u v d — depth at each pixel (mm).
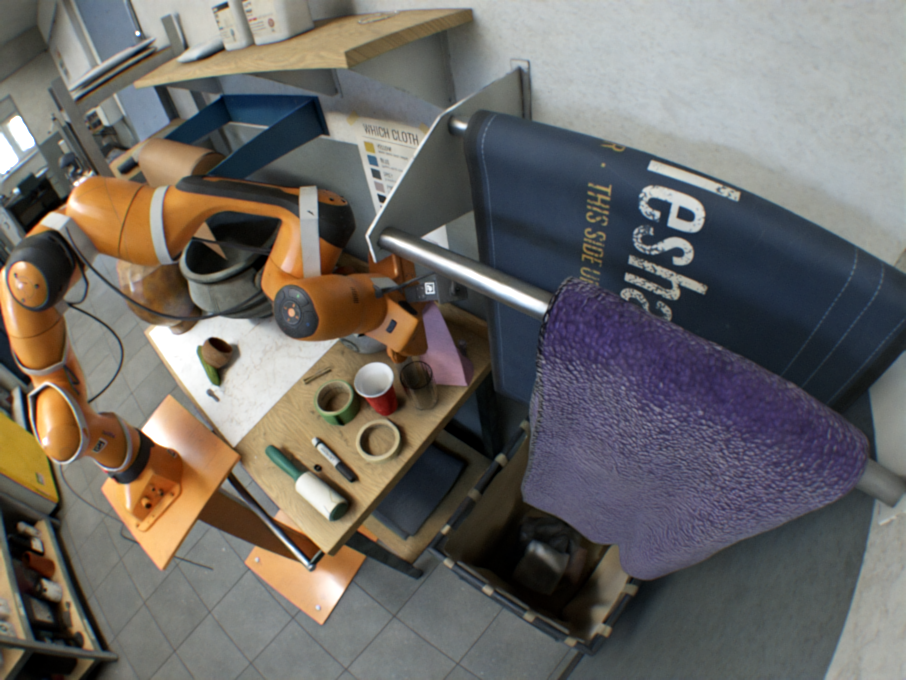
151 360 2313
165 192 444
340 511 745
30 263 342
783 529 450
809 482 221
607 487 443
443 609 1353
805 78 260
